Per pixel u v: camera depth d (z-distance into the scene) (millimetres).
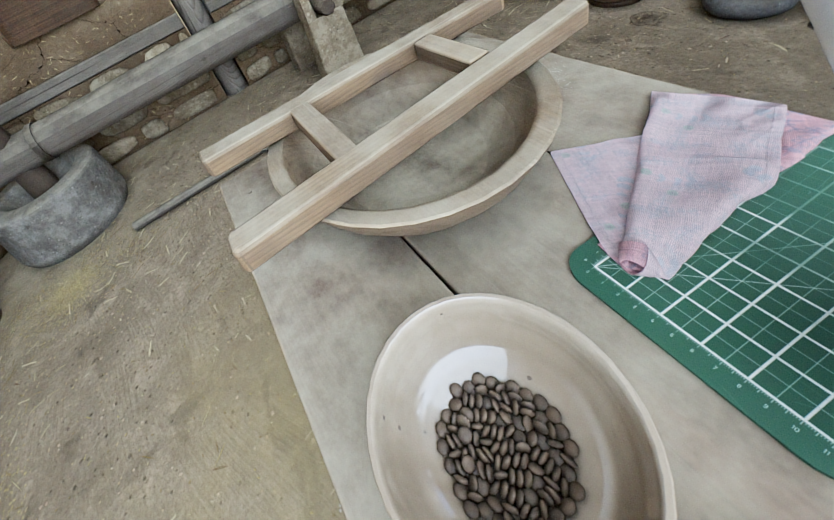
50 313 1482
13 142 1656
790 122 369
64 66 2031
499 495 249
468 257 393
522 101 433
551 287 342
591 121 468
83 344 1297
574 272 341
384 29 2346
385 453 254
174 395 1035
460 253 400
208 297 1251
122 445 984
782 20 1244
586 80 524
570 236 371
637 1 1600
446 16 525
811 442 224
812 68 1073
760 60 1158
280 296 441
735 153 366
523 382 284
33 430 1115
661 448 201
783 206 320
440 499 250
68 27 1973
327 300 415
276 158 482
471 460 259
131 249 1602
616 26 1536
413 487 249
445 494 252
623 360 286
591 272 336
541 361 280
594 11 1671
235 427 916
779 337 262
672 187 362
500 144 447
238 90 2428
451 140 510
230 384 1001
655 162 388
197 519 805
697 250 319
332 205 358
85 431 1052
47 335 1395
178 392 1038
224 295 1233
